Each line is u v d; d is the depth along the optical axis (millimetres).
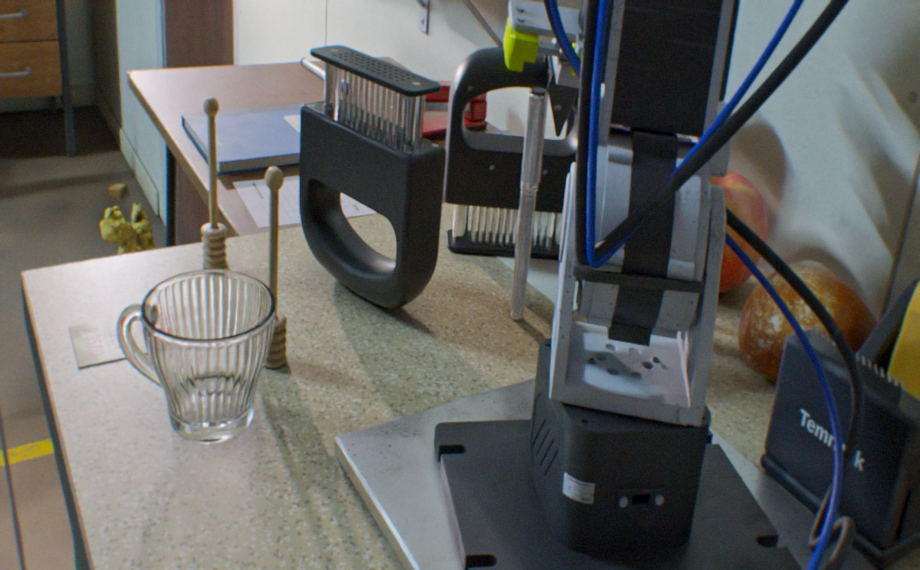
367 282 666
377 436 529
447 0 1272
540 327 684
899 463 470
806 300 462
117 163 3537
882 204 713
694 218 412
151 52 3012
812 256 777
